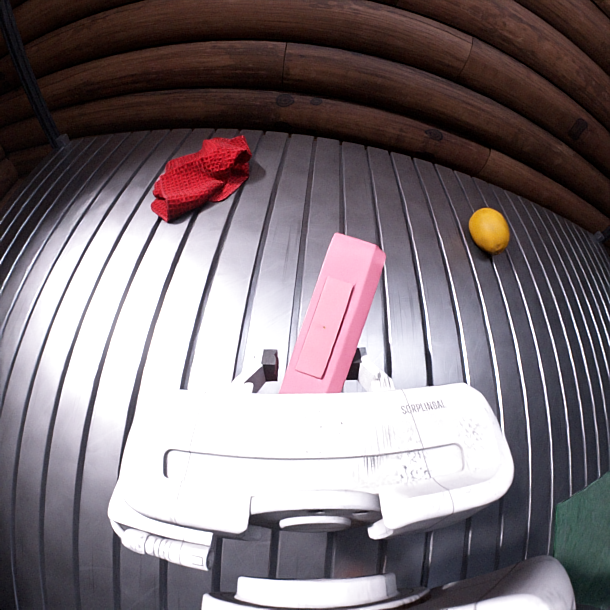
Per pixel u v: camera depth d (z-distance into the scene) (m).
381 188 0.467
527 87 0.445
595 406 0.308
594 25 0.191
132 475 0.089
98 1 0.283
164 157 0.448
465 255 0.417
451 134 0.675
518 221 0.511
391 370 0.307
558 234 0.536
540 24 0.279
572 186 0.675
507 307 0.379
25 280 0.291
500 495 0.074
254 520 0.091
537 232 0.515
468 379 0.312
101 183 0.400
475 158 0.710
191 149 0.467
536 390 0.313
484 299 0.378
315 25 0.435
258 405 0.129
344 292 0.165
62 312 0.278
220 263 0.346
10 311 0.261
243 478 0.098
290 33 0.462
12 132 0.566
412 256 0.412
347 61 0.522
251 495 0.089
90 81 0.499
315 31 0.453
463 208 0.485
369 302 0.168
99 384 0.249
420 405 0.126
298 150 0.495
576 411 0.301
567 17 0.221
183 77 0.561
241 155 0.416
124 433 0.231
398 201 0.456
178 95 0.618
